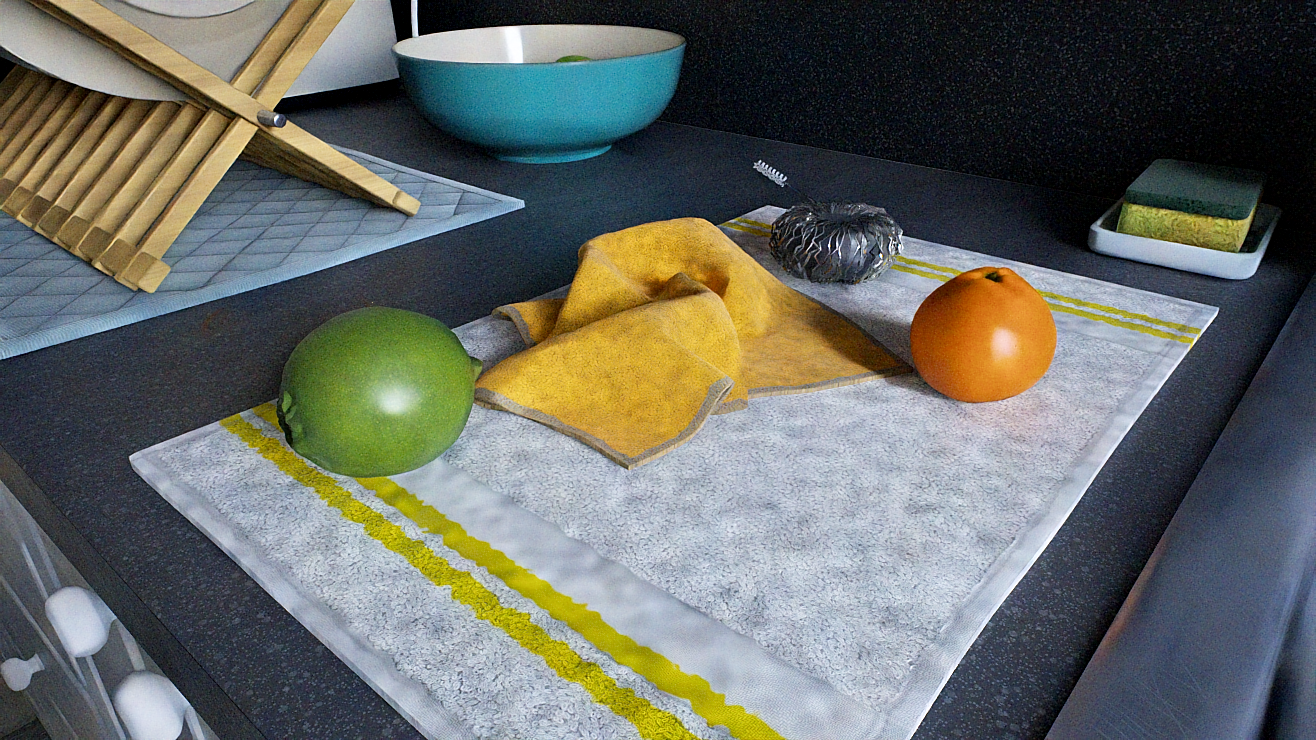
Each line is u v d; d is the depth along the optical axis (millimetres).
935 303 362
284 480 324
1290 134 554
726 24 798
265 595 275
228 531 297
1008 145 671
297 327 454
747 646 248
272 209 625
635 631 254
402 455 300
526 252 550
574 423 353
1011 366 345
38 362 422
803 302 458
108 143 572
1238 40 554
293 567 281
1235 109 568
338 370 288
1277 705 374
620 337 352
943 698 236
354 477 325
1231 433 346
